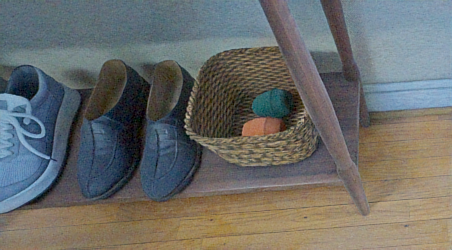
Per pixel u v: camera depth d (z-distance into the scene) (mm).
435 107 1049
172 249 877
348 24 808
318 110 550
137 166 764
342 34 757
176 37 800
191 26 780
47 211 924
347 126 809
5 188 685
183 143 745
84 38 783
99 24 758
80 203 735
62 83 822
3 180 689
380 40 853
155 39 800
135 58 839
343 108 832
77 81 882
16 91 771
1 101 711
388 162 986
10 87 759
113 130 741
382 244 881
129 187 742
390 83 970
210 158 772
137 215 918
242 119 811
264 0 397
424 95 1003
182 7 741
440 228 899
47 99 767
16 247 881
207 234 894
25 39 774
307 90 513
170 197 719
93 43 796
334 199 936
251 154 707
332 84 864
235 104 819
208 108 736
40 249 878
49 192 737
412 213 918
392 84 968
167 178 712
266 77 811
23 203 704
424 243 882
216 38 811
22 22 740
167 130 731
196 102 704
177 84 830
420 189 948
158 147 727
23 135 718
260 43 832
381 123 1045
